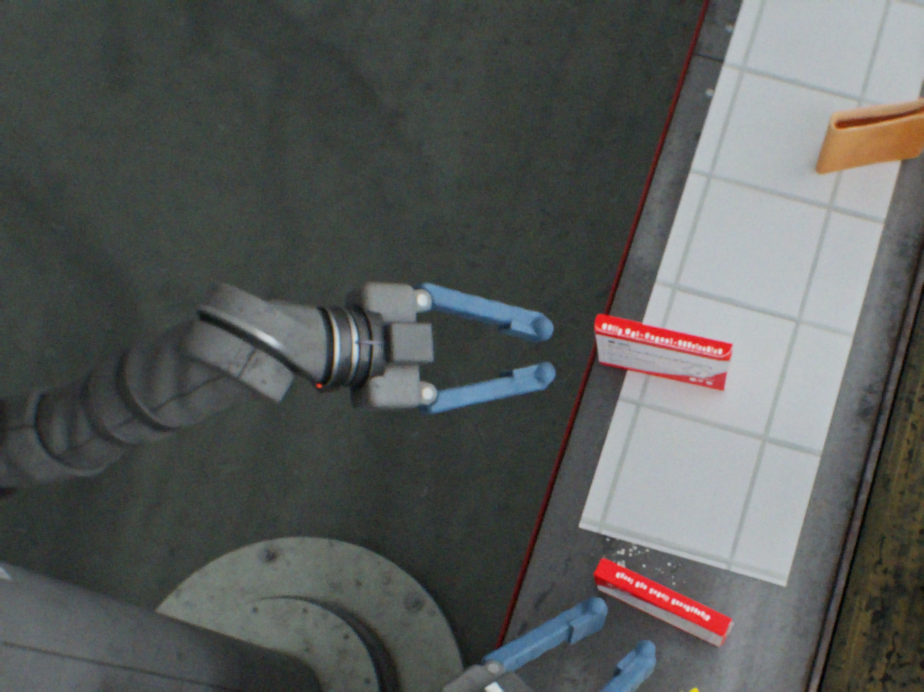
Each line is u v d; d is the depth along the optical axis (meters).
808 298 1.161
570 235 1.989
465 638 1.840
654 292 1.162
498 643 1.177
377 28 2.074
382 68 2.056
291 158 2.018
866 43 1.223
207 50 2.063
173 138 2.026
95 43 2.065
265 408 1.920
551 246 1.984
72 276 1.970
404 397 0.922
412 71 2.055
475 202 2.001
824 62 1.218
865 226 1.178
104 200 2.000
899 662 1.085
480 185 2.008
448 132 2.030
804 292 1.163
